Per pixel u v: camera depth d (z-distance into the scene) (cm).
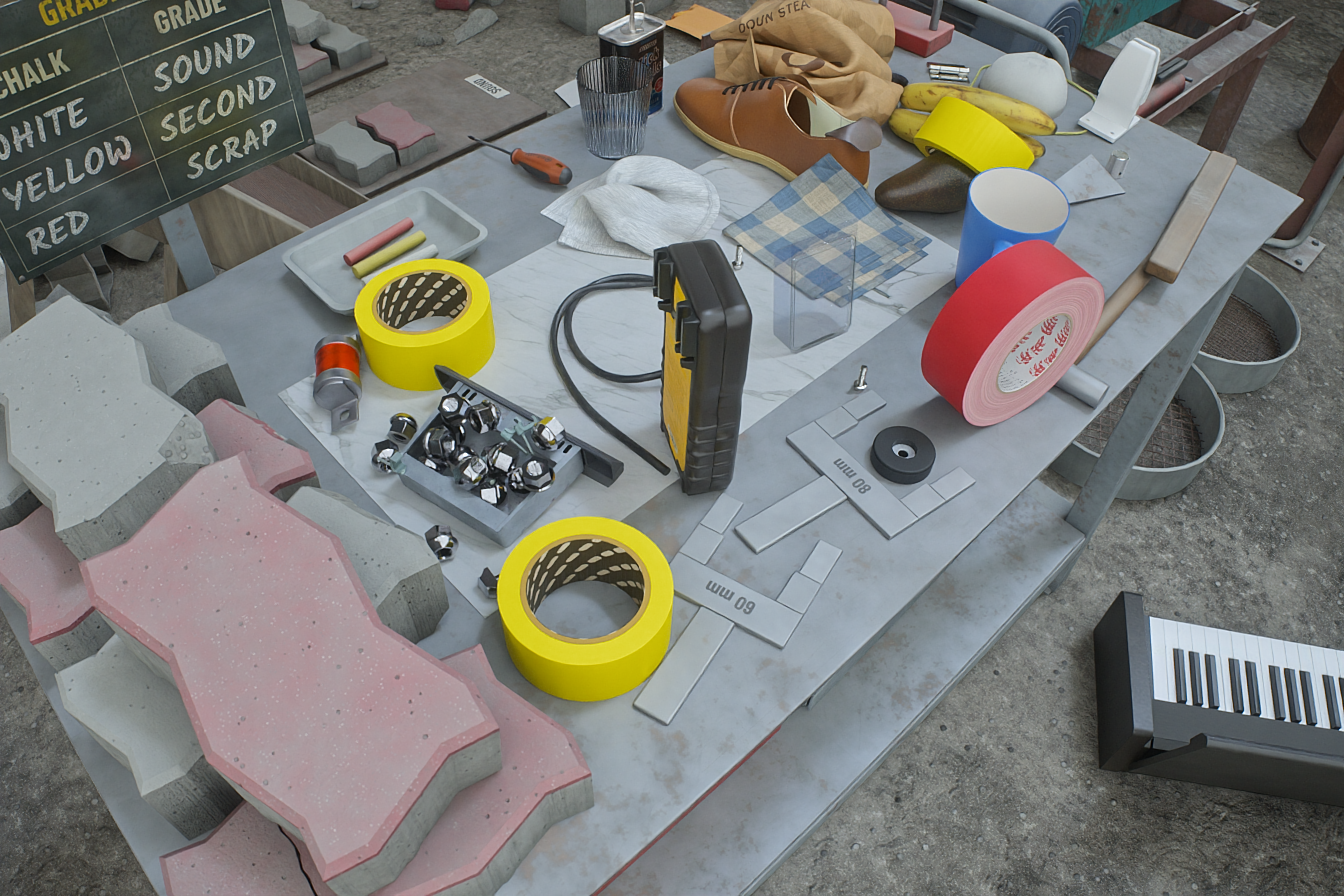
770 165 101.5
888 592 69.2
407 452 73.7
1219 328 207.7
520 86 270.2
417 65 278.9
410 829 46.9
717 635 66.3
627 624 61.4
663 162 98.5
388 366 79.5
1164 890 131.2
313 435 78.0
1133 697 136.6
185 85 77.0
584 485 74.9
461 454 72.7
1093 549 170.0
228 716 45.7
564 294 89.2
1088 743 146.2
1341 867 132.4
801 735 129.2
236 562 50.2
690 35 292.2
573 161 103.5
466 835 51.7
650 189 99.5
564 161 103.5
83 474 59.6
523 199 98.9
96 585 48.4
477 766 51.0
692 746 61.6
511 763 54.4
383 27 295.9
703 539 71.4
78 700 53.8
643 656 61.6
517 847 54.5
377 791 44.8
